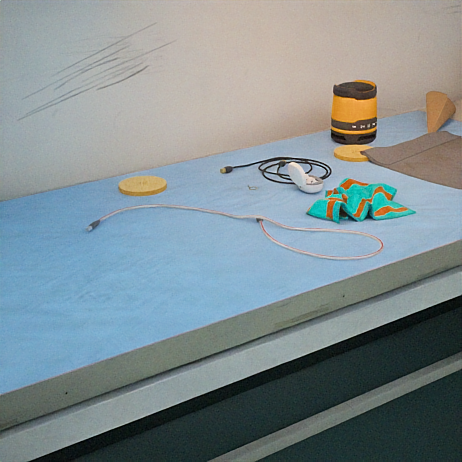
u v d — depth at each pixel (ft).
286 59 6.905
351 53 7.269
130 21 6.037
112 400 3.933
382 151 6.398
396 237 4.960
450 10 7.772
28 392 3.609
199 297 4.307
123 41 6.054
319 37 7.024
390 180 5.889
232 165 6.280
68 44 5.832
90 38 5.908
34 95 5.808
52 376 3.649
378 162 6.236
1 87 5.663
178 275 4.552
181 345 3.999
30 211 5.496
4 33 5.564
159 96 6.353
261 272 4.563
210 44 6.462
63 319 4.123
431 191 5.665
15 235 5.126
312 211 5.292
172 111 6.456
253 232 5.081
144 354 3.893
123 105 6.209
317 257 4.725
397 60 7.593
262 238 4.993
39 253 4.867
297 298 4.330
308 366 8.166
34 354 3.823
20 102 5.767
